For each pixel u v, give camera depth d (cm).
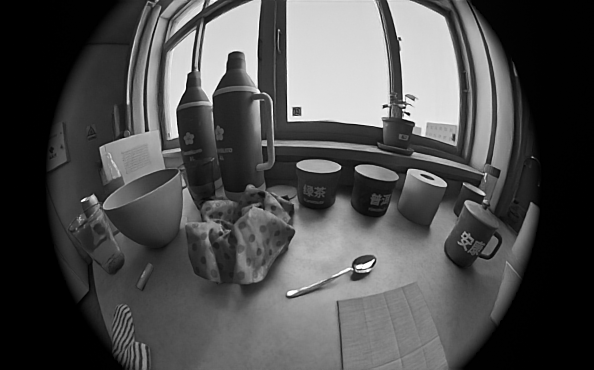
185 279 12.3
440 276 9.4
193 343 5.0
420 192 20.3
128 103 35.7
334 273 15.5
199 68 53.0
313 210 29.8
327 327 8.9
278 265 17.1
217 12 33.7
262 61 42.7
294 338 7.9
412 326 5.5
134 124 44.6
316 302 11.9
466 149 29.8
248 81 24.6
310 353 6.3
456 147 34.6
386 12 19.4
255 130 29.4
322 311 10.7
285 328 9.0
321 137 50.6
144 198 10.9
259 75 49.5
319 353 6.2
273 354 6.2
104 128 47.8
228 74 22.5
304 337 8.0
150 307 6.0
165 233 15.3
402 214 25.2
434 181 19.1
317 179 26.7
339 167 29.1
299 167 29.2
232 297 11.9
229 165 28.8
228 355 5.2
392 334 5.8
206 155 33.9
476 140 23.1
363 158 34.7
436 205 18.3
